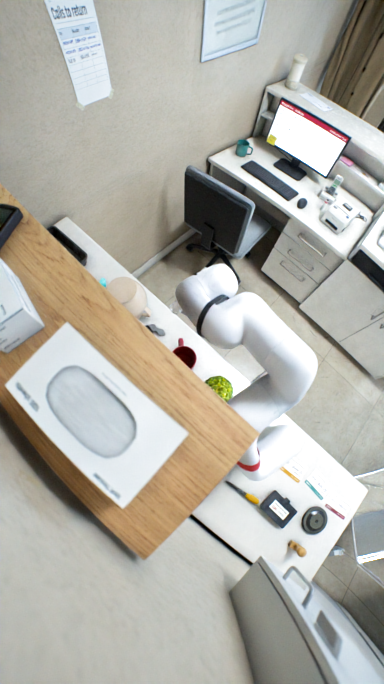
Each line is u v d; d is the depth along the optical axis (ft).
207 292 1.552
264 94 4.431
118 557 0.890
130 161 3.595
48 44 1.908
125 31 2.209
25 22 1.784
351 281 4.656
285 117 4.258
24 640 0.451
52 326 1.217
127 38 2.253
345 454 5.553
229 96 3.902
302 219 4.553
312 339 6.448
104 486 0.805
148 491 1.026
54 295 1.272
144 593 0.797
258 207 7.432
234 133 4.908
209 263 6.466
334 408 5.905
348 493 2.556
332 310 5.589
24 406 0.857
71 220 3.602
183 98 3.293
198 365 2.885
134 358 1.212
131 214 4.602
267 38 3.540
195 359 2.614
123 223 4.620
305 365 1.204
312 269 5.300
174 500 1.024
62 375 0.925
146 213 4.924
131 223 4.802
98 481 0.808
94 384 0.929
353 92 5.356
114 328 1.249
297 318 6.599
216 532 2.322
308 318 6.638
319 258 5.011
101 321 1.254
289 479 2.567
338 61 5.154
